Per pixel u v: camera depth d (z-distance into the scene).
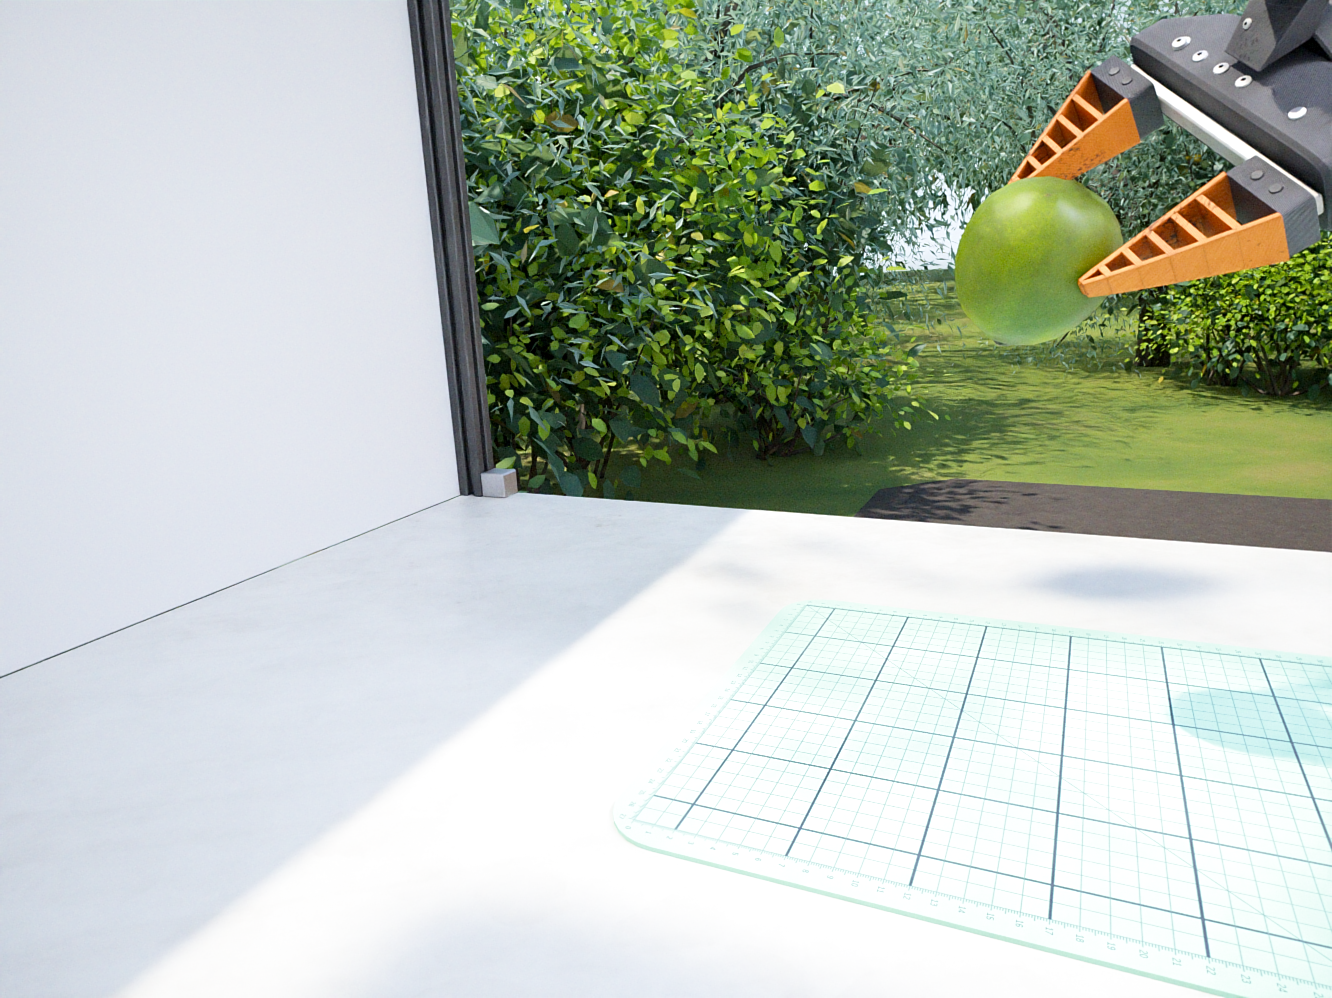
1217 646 0.541
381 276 0.878
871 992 0.304
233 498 0.741
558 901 0.355
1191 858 0.358
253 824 0.415
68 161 0.606
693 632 0.605
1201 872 0.350
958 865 0.360
